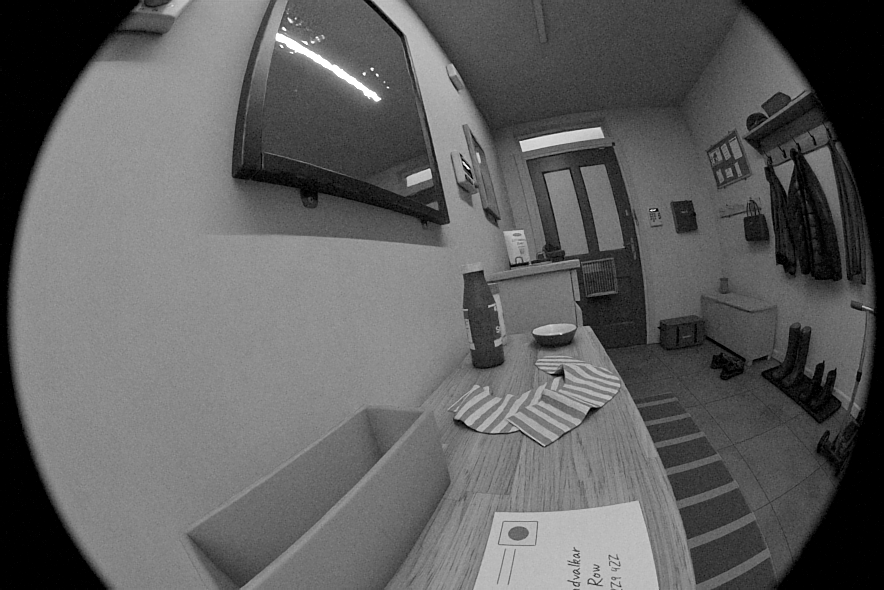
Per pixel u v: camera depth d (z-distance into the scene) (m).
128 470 0.059
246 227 0.187
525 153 2.286
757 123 0.432
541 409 0.297
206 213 0.148
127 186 0.075
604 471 0.171
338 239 0.301
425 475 0.176
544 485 0.181
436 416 0.350
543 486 0.180
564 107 1.889
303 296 0.246
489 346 0.491
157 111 0.077
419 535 0.152
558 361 0.444
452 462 0.243
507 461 0.226
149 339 0.103
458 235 0.734
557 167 2.217
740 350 1.136
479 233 0.978
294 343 0.229
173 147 0.106
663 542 0.080
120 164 0.063
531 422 0.277
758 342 0.957
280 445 0.190
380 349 0.353
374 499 0.123
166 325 0.117
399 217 0.443
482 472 0.218
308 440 0.220
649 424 1.090
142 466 0.072
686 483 0.607
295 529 0.125
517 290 0.770
